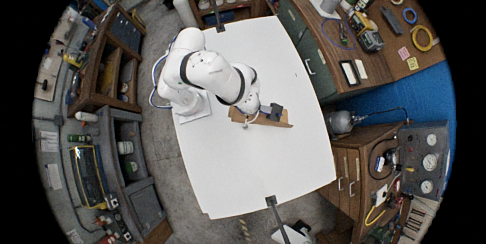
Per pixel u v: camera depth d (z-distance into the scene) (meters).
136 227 0.758
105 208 0.701
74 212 0.366
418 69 0.302
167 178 1.388
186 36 0.252
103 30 0.677
